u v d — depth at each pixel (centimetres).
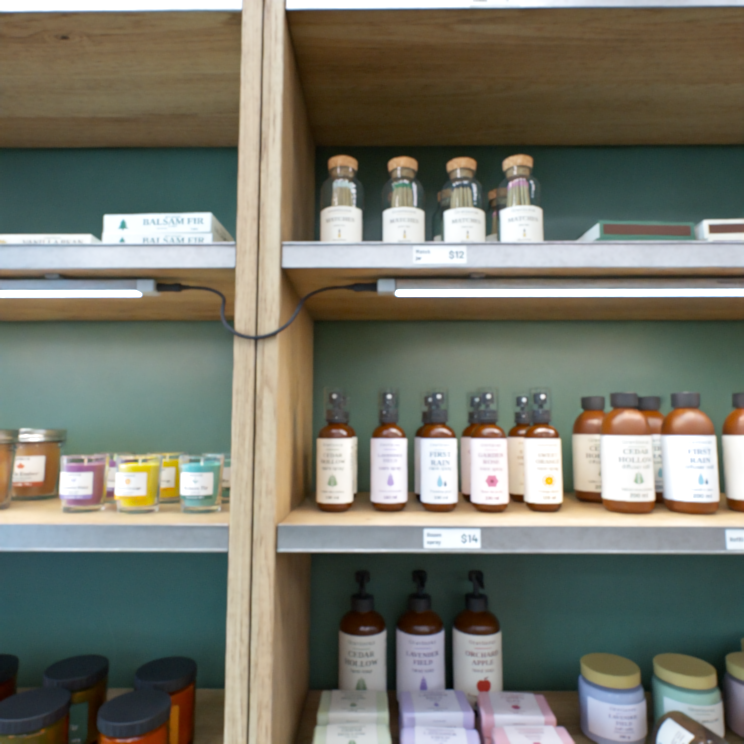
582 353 85.6
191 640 82.1
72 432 85.3
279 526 53.4
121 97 74.9
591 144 87.2
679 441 62.2
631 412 63.0
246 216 56.3
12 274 59.6
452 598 82.3
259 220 57.1
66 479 61.4
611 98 75.0
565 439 84.4
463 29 62.0
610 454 63.0
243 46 58.1
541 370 85.4
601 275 59.7
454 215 61.6
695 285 59.3
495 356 85.7
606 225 59.8
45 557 83.6
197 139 85.8
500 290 59.7
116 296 69.6
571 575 82.4
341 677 73.4
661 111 78.1
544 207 88.0
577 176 88.4
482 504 62.0
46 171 89.5
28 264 56.5
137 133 84.1
